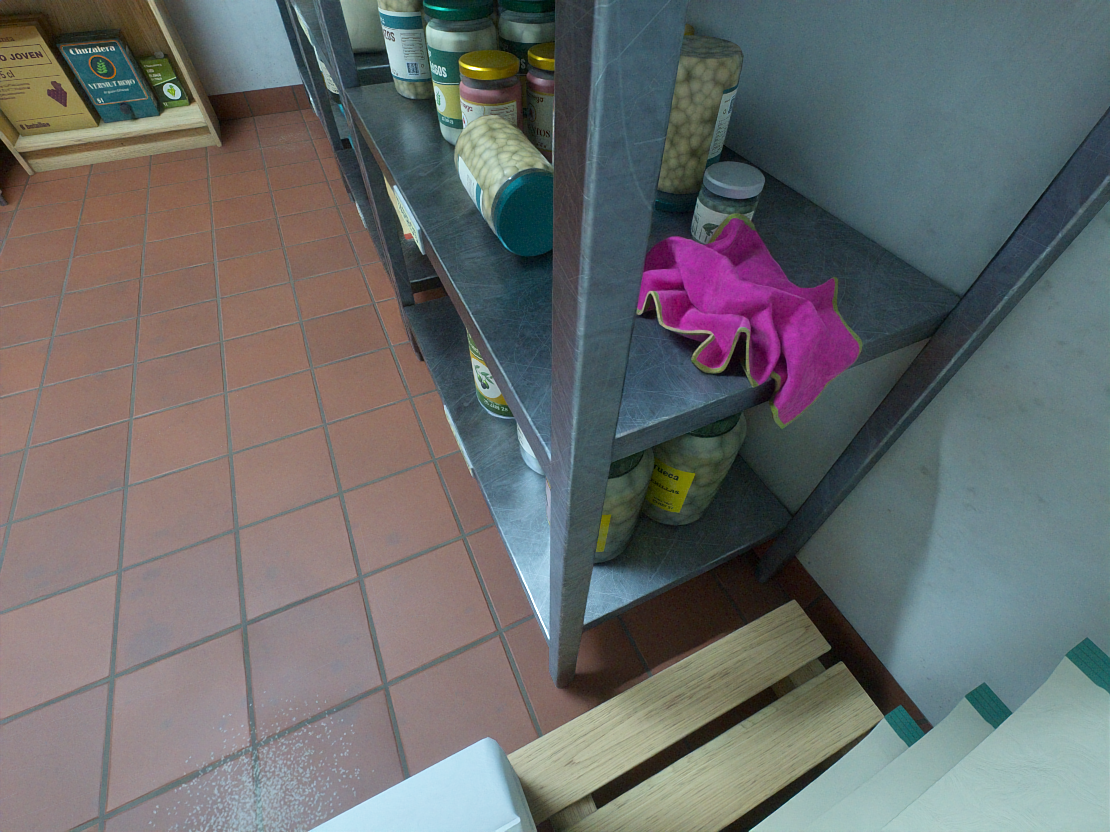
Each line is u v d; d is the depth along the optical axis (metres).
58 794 0.729
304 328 1.376
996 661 0.594
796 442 0.782
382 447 1.129
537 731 0.789
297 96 2.291
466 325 0.495
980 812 0.335
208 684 0.822
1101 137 0.352
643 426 0.385
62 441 1.124
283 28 2.111
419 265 1.264
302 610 0.900
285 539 0.985
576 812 0.663
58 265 1.539
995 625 0.581
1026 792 0.337
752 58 0.632
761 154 0.667
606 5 0.140
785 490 0.843
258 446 1.124
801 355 0.410
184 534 0.988
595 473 0.334
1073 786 0.334
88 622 0.880
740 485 0.870
